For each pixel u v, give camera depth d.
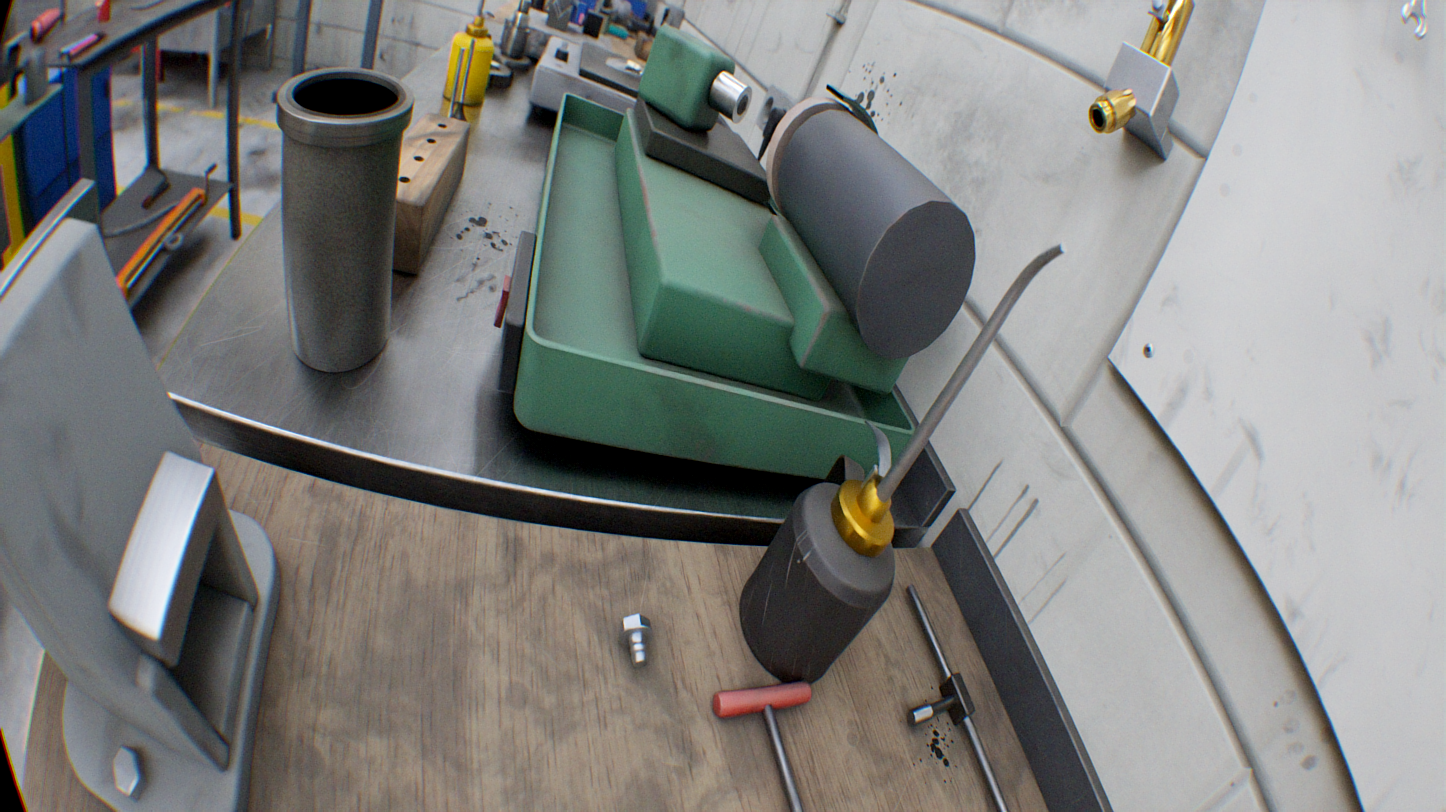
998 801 0.280
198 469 0.090
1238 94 0.216
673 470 0.381
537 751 0.199
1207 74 0.252
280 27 1.901
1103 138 0.358
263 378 0.217
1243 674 0.194
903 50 0.635
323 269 0.222
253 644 0.126
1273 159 0.193
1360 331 0.129
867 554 0.269
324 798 0.121
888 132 0.651
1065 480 0.374
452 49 0.611
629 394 0.323
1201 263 0.258
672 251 0.404
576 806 0.190
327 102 0.224
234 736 0.097
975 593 0.422
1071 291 0.388
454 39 0.607
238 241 1.156
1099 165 0.363
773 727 0.261
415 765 0.160
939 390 0.525
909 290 0.379
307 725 0.135
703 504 0.373
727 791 0.232
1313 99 0.151
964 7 0.530
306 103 0.205
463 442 0.293
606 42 1.209
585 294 0.419
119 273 0.528
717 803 0.224
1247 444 0.214
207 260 1.006
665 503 0.354
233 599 0.122
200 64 1.542
